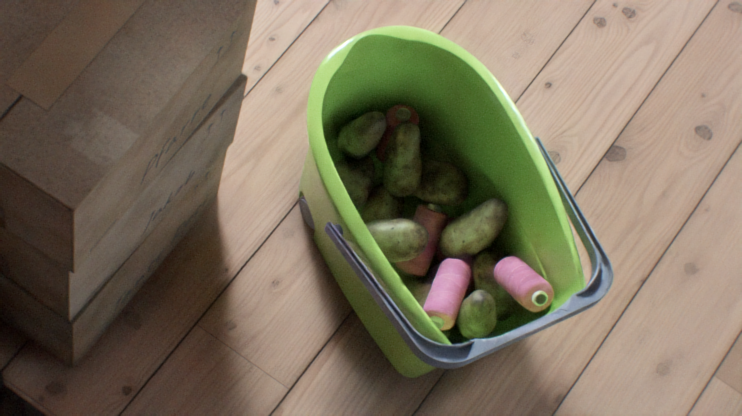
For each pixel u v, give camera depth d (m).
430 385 2.002
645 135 2.198
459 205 2.088
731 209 2.175
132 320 1.971
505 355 2.035
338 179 1.815
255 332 1.991
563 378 2.036
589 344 2.061
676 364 2.071
